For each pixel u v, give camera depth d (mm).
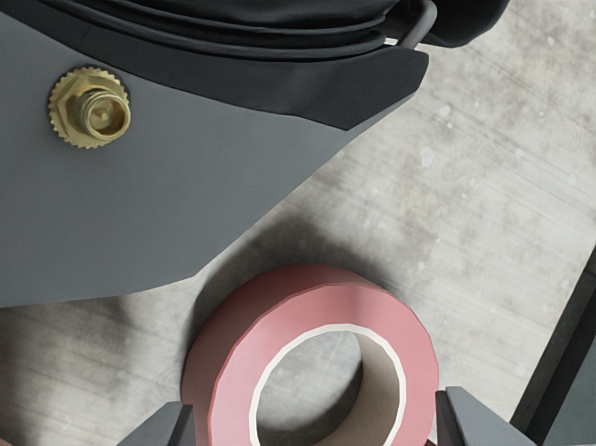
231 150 170
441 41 203
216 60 164
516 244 288
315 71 173
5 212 157
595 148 293
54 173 158
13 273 160
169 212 168
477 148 277
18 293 161
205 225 173
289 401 269
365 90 187
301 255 262
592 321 1279
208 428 241
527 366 298
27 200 158
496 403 296
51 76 154
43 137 156
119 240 166
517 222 287
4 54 150
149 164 164
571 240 296
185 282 251
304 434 273
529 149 284
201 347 250
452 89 270
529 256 291
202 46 162
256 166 174
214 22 165
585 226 297
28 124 154
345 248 267
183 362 255
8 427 240
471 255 283
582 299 1292
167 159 165
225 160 170
